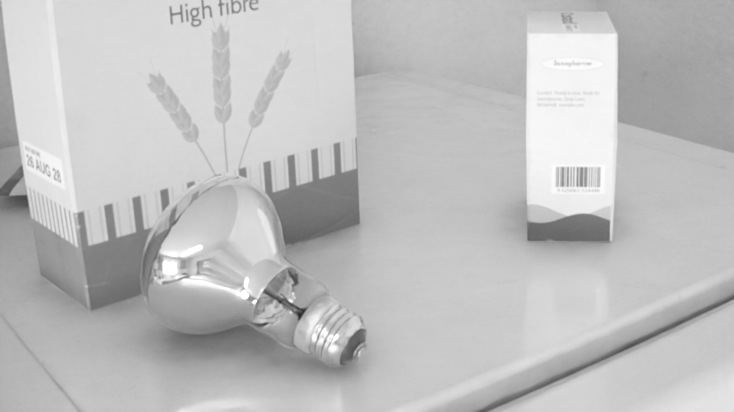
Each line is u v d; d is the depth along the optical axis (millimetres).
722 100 1117
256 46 556
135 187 527
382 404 432
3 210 684
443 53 1121
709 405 446
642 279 540
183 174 545
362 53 1061
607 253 576
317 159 601
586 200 584
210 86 543
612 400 433
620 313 503
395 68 1089
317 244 606
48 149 514
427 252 589
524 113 868
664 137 788
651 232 603
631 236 598
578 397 437
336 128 605
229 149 560
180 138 538
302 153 593
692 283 532
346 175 618
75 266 525
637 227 612
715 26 1101
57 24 479
